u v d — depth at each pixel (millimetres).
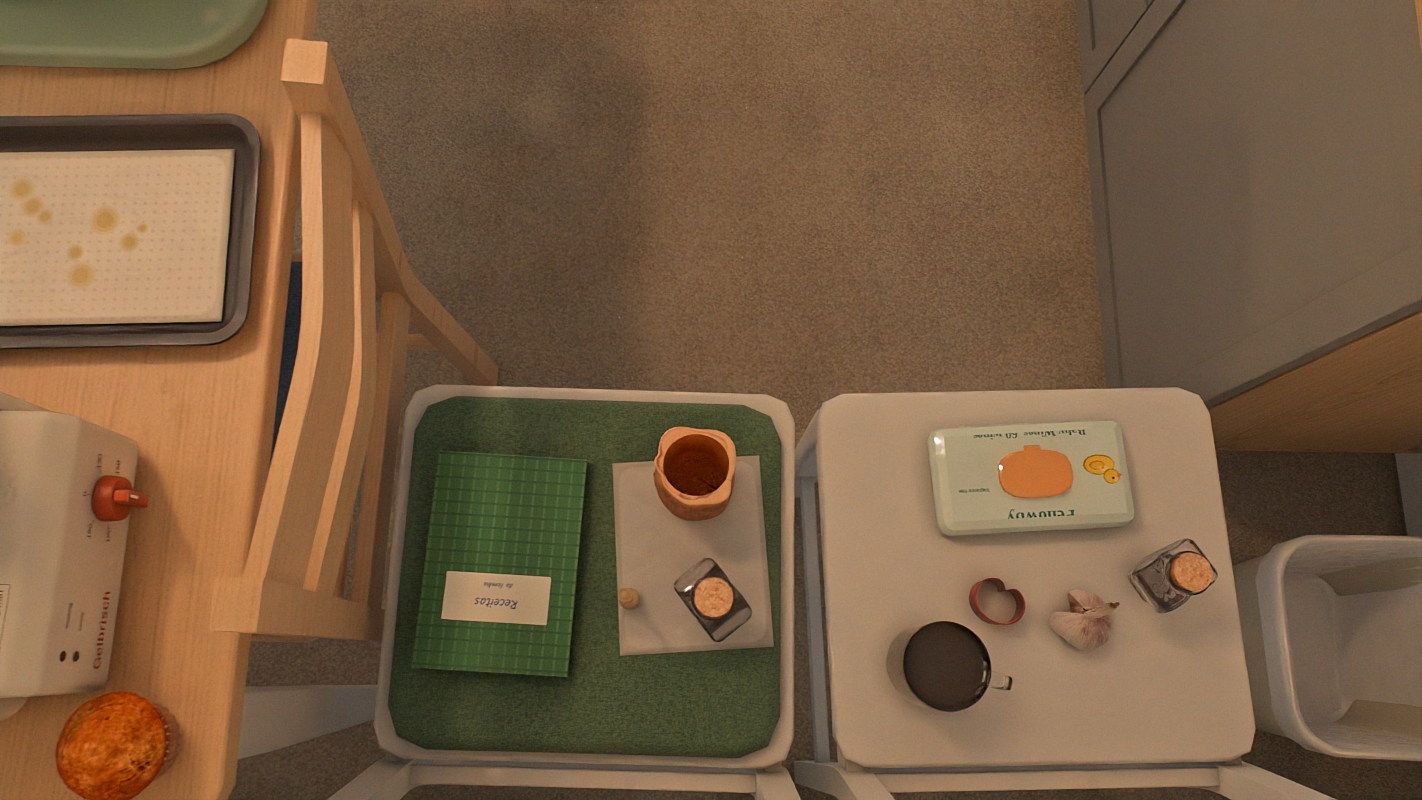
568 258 1657
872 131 1711
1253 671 1349
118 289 847
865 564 1100
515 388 1142
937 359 1623
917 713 1066
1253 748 1496
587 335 1627
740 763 1053
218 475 817
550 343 1624
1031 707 1068
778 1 1765
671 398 1140
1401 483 1576
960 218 1678
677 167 1694
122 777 713
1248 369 1136
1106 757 1058
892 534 1107
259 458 824
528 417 1111
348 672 1508
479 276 1648
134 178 869
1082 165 1700
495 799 1471
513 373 1612
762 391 1609
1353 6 980
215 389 833
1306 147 1047
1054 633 1085
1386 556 1382
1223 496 1578
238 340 842
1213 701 1071
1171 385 1312
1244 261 1157
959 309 1642
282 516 726
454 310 1635
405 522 1106
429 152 1696
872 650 1080
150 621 791
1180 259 1304
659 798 1473
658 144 1703
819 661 1327
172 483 815
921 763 1055
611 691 1047
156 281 849
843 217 1677
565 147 1700
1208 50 1244
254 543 717
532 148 1699
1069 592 1076
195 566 801
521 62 1735
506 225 1668
